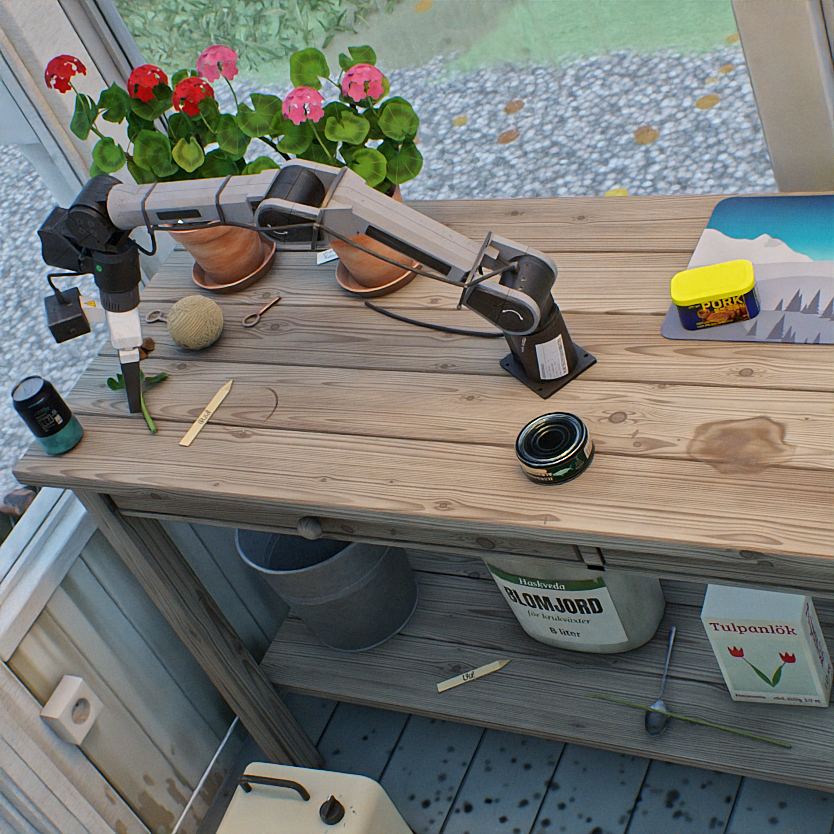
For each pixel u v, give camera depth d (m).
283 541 2.552
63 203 2.551
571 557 1.825
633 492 1.714
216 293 2.269
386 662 2.480
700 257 1.944
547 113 3.810
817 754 2.106
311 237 1.809
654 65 3.791
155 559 2.267
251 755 2.739
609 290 1.966
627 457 1.754
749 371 1.781
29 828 2.369
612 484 1.733
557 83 3.887
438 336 2.022
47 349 3.858
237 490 1.949
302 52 2.011
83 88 2.338
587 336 1.920
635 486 1.719
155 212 1.895
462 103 3.979
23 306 4.036
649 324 1.895
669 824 2.363
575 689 2.316
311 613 2.442
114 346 2.041
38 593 2.314
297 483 1.919
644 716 2.241
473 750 2.581
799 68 1.868
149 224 1.907
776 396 1.739
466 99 3.985
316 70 2.016
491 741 2.580
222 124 2.024
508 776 2.522
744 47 1.877
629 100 3.725
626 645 2.307
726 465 1.694
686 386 1.799
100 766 2.463
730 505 1.653
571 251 2.050
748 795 2.351
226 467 1.987
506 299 1.779
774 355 1.785
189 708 2.636
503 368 1.933
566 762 2.502
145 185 1.925
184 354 2.191
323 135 2.033
